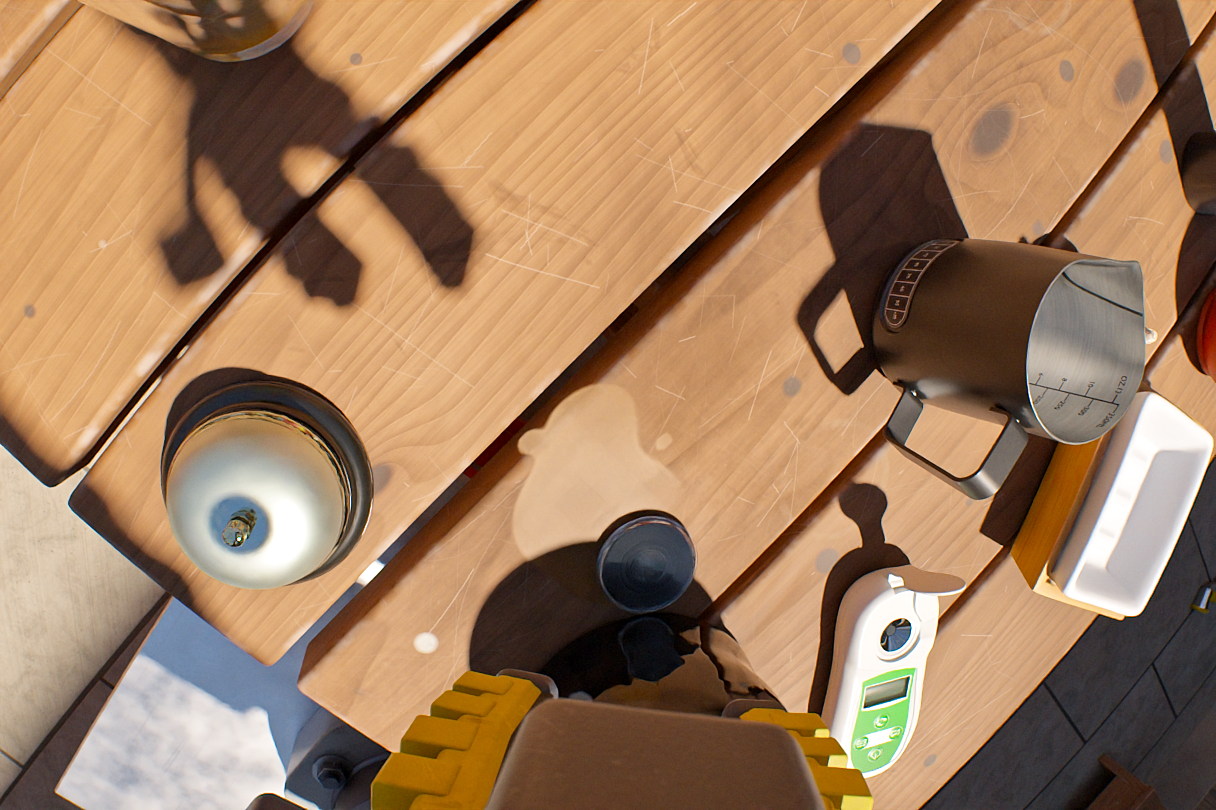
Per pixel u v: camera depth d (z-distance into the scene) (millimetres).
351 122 237
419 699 289
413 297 255
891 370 290
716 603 323
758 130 271
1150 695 1644
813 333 295
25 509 893
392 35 233
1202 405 375
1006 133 299
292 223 262
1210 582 1584
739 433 297
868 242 293
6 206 211
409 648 283
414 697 288
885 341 285
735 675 263
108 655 967
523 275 262
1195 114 328
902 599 311
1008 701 382
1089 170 315
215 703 403
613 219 266
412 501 271
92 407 234
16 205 212
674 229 272
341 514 241
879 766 336
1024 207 309
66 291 223
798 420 302
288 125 232
